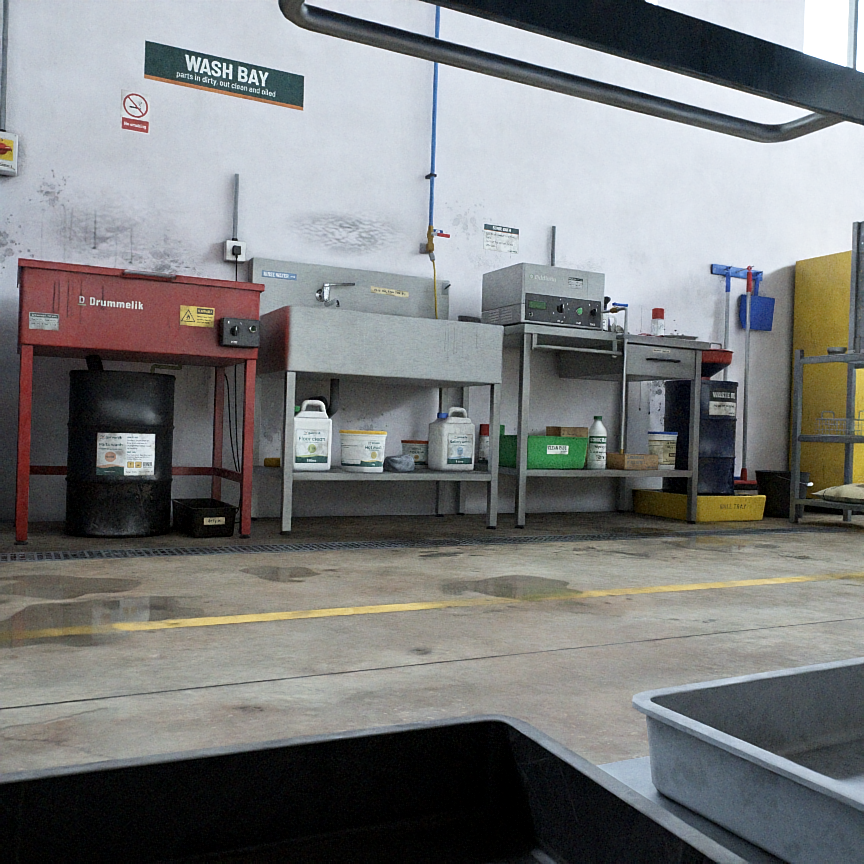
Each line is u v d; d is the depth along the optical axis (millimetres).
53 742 1102
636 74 4740
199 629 1726
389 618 1881
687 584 2436
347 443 3445
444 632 1768
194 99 3669
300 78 3877
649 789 469
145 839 357
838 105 659
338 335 3324
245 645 1613
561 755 383
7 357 3363
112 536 2998
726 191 5055
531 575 2508
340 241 3977
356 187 4008
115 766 355
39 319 2786
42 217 3411
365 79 4019
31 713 1207
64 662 1464
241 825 374
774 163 5228
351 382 3919
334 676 1432
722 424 4419
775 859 396
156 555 2642
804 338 5205
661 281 4844
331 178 3952
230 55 3735
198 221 3684
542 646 1678
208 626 1754
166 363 3473
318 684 1385
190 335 3003
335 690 1356
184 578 2282
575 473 3858
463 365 3575
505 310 3888
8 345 3364
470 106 4274
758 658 1641
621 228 4711
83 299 2844
